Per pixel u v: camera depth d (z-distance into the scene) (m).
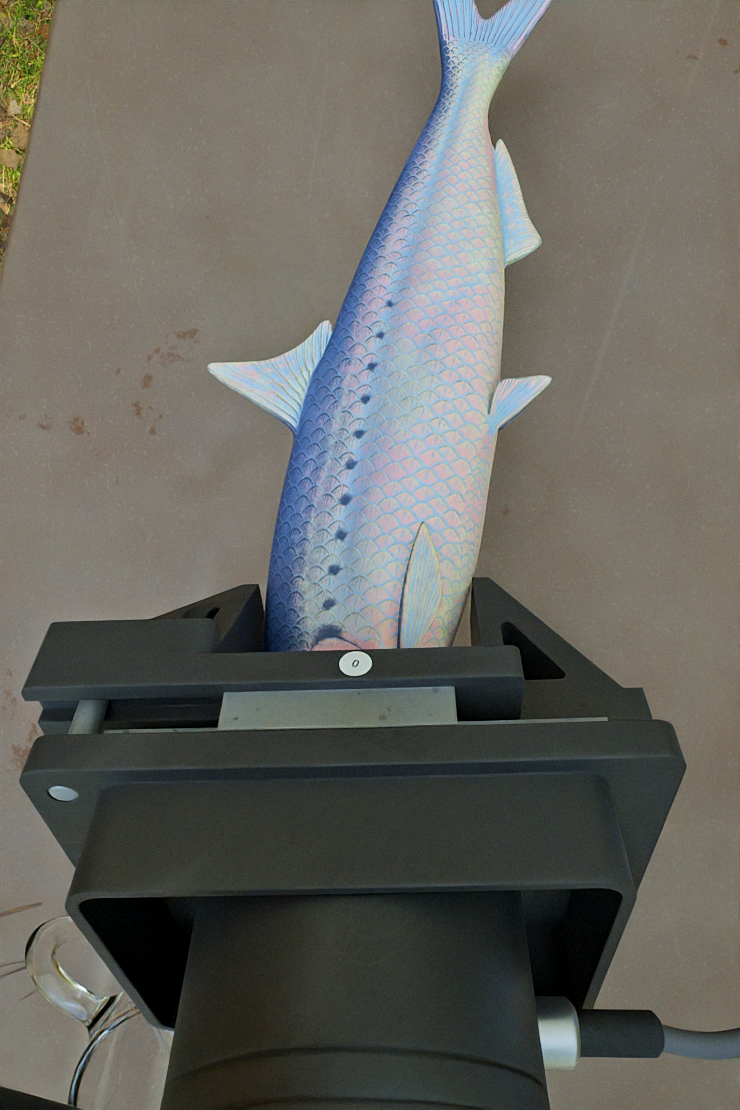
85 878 0.113
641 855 0.142
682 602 0.265
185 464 0.273
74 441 0.276
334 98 0.254
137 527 0.278
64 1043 0.306
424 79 0.251
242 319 0.265
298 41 0.253
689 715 0.270
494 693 0.137
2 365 0.274
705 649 0.266
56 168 0.264
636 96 0.246
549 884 0.110
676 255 0.251
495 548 0.268
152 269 0.266
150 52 0.257
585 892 0.138
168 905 0.155
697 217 0.249
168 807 0.121
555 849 0.113
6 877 0.299
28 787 0.126
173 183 0.262
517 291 0.257
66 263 0.268
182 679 0.135
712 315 0.253
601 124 0.248
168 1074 0.111
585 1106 0.291
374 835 0.116
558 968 0.156
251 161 0.259
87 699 0.137
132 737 0.127
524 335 0.258
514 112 0.250
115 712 0.143
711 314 0.253
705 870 0.276
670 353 0.255
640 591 0.266
